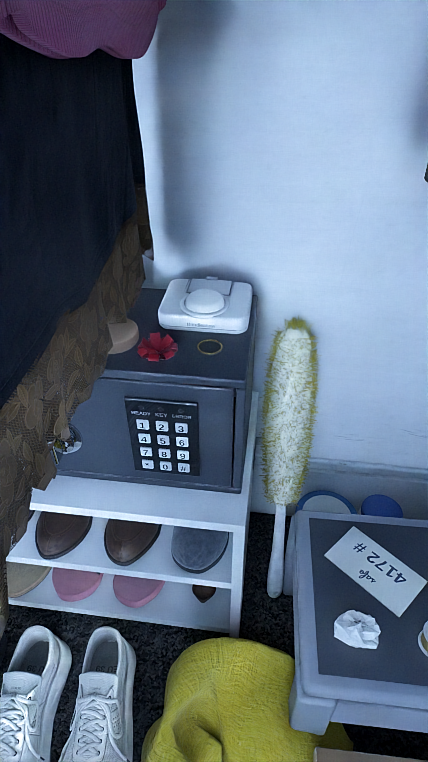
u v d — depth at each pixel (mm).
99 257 443
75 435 642
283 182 652
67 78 347
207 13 551
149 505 667
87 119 391
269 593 910
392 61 556
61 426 365
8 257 270
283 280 739
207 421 601
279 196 664
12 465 287
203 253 729
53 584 879
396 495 973
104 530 821
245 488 689
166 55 581
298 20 545
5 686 724
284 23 548
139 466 661
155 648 851
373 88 574
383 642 644
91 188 413
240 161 643
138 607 862
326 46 556
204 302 620
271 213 679
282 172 644
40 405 333
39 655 806
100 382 584
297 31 551
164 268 752
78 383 401
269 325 791
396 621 665
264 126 614
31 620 889
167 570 765
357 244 690
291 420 774
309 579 713
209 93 599
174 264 746
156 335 598
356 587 702
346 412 882
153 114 622
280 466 802
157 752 636
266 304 768
